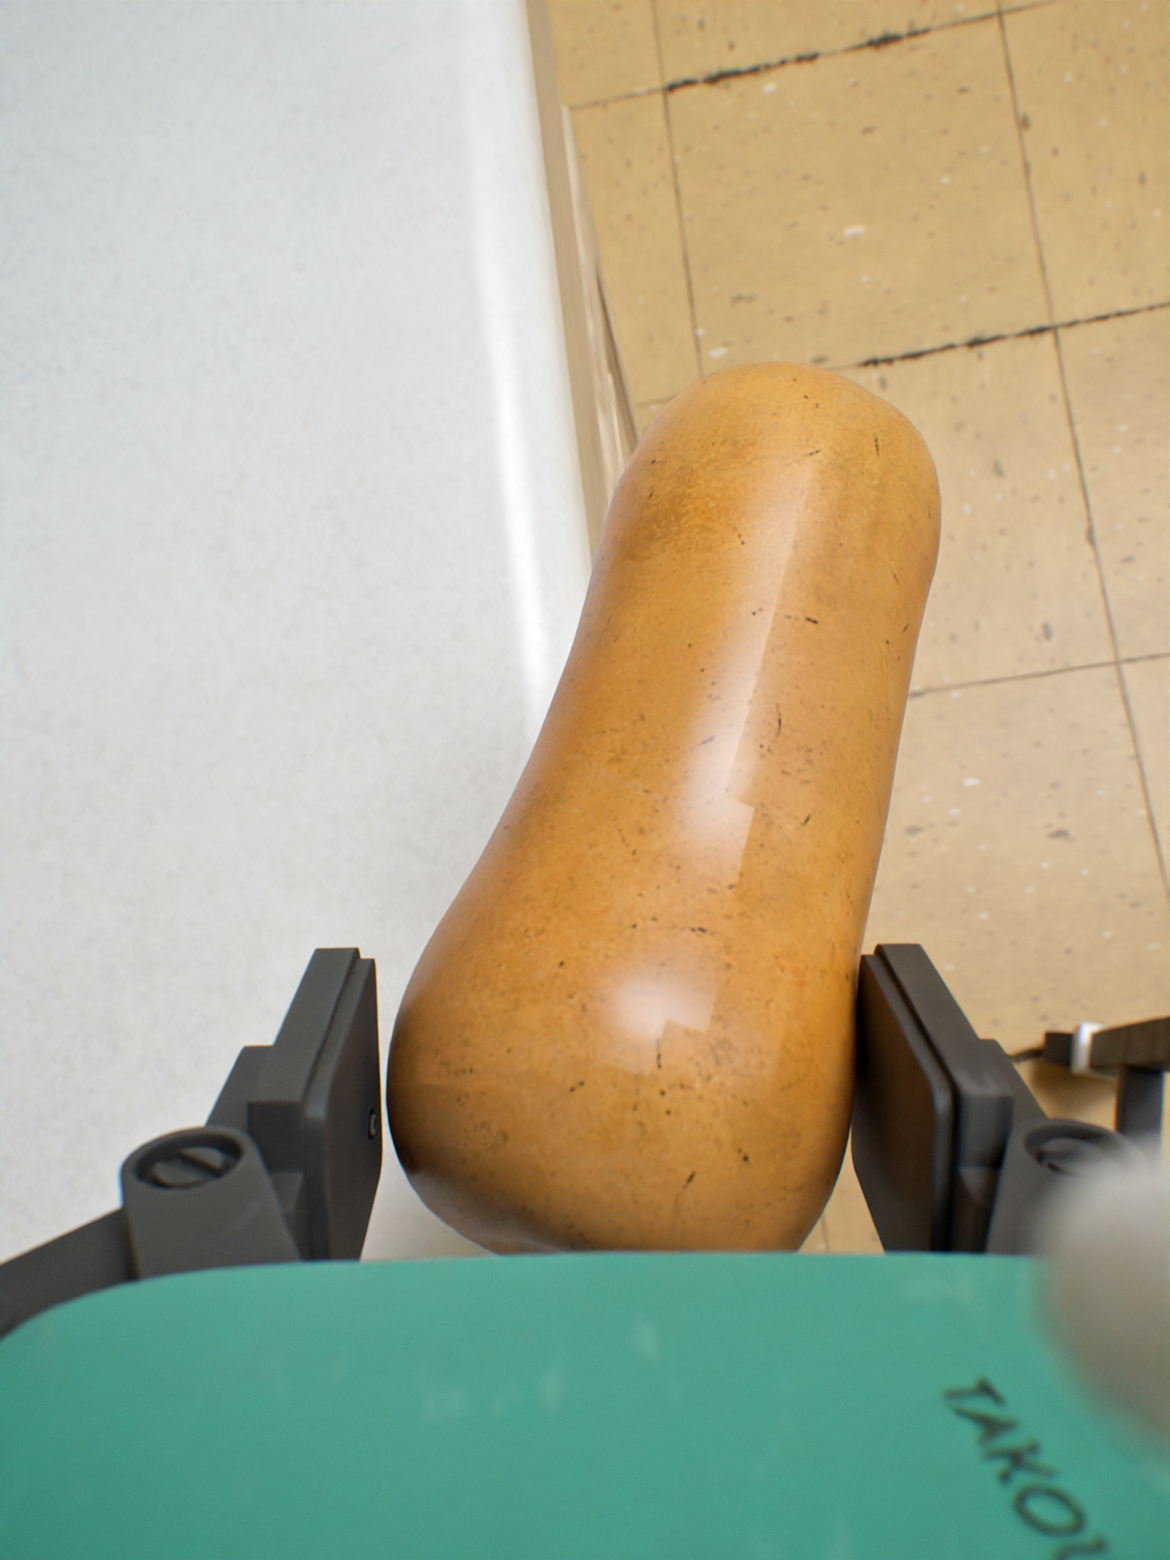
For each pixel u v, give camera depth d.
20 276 0.306
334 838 0.269
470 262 0.292
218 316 0.298
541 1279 0.102
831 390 0.197
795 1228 0.162
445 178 0.297
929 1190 0.144
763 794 0.170
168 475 0.291
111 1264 0.126
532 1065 0.152
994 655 1.190
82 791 0.278
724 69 1.346
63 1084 0.265
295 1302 0.100
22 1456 0.087
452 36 0.304
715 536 0.185
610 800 0.170
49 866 0.275
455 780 0.268
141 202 0.306
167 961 0.268
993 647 1.192
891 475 0.194
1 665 0.286
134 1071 0.264
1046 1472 0.083
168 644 0.283
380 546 0.281
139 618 0.285
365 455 0.286
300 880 0.268
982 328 1.256
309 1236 0.142
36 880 0.275
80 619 0.286
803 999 0.162
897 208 1.292
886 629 0.189
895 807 1.172
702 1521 0.078
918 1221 0.149
